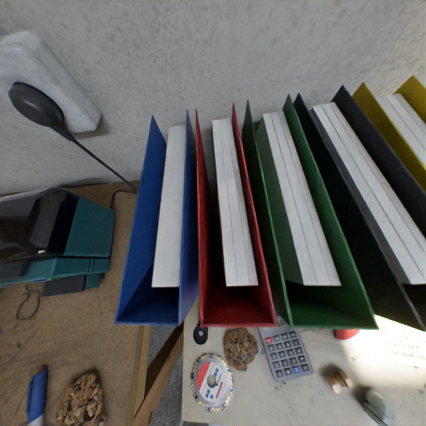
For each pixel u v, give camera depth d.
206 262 0.148
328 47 0.152
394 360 0.286
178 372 0.893
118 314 0.103
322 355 0.304
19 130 0.234
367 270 0.106
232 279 0.112
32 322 0.265
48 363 0.237
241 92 0.190
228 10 0.128
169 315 0.109
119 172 0.349
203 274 0.117
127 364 0.222
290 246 0.122
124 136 0.251
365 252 0.106
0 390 0.231
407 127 0.143
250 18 0.132
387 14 0.132
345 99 0.157
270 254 0.116
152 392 0.300
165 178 0.159
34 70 0.136
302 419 0.274
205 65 0.163
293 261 0.119
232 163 0.154
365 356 0.295
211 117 0.222
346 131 0.150
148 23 0.133
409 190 0.113
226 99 0.198
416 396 0.266
